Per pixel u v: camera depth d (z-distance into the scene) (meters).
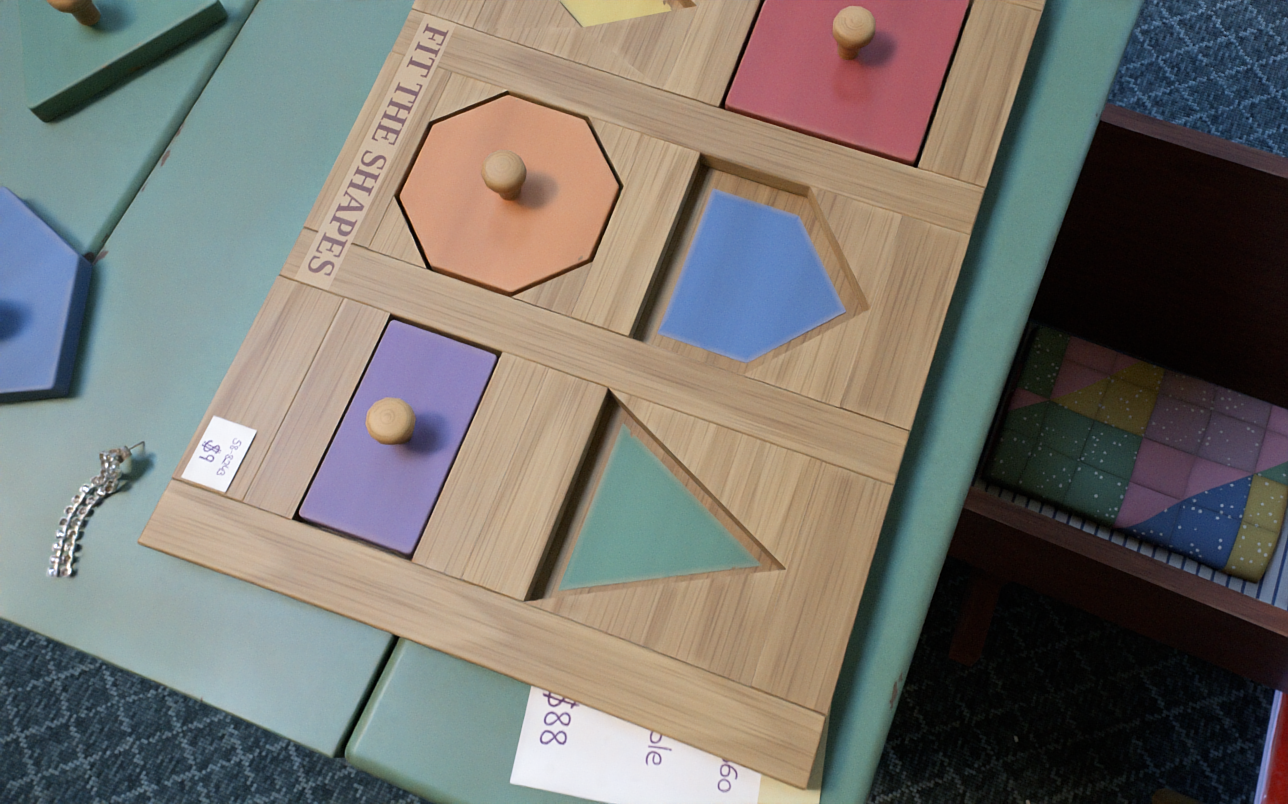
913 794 1.028
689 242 0.381
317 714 0.340
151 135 0.402
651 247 0.371
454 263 0.370
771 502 0.344
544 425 0.352
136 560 0.355
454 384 0.356
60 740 1.049
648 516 0.351
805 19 0.398
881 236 0.372
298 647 0.346
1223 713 1.050
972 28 0.397
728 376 0.357
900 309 0.364
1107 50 0.411
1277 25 1.279
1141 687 1.057
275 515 0.344
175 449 0.366
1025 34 0.396
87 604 0.351
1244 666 0.917
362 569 0.338
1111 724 1.047
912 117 0.386
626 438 0.359
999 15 0.398
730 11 0.400
